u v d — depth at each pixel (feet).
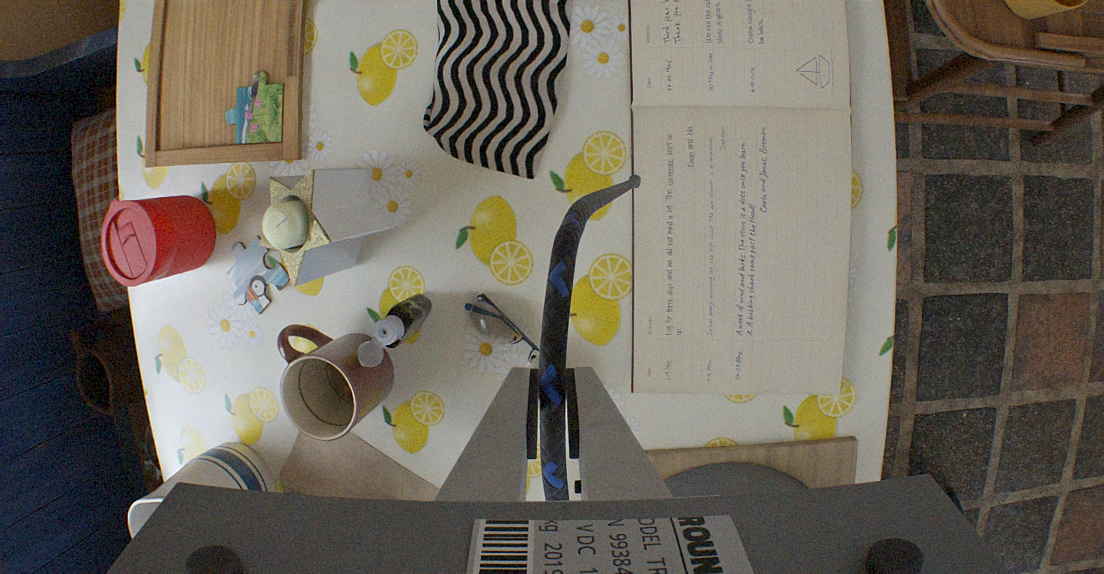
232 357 2.317
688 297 1.987
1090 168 3.838
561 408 0.514
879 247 1.899
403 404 2.228
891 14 3.048
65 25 3.268
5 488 2.725
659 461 2.069
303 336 2.105
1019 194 3.996
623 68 1.941
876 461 2.000
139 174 2.272
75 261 3.479
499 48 1.970
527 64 1.964
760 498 0.232
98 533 3.430
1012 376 4.194
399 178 2.103
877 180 1.869
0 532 2.643
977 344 4.212
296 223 1.723
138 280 1.909
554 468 0.528
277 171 2.169
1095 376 4.051
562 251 0.541
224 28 2.107
